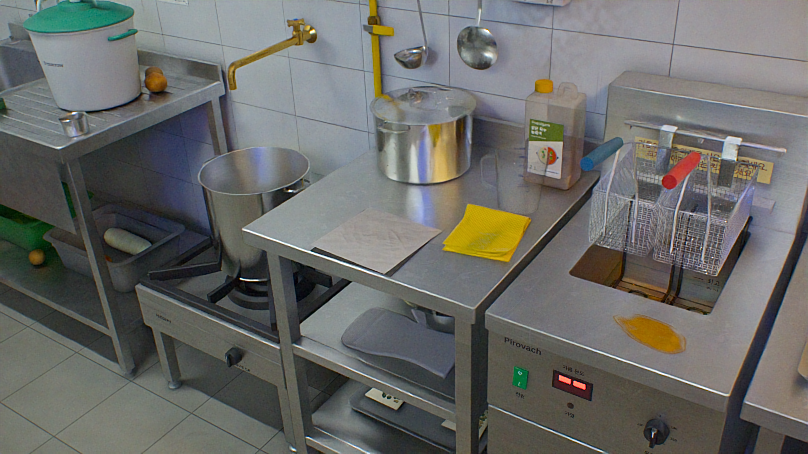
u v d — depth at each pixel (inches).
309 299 93.66
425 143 73.48
